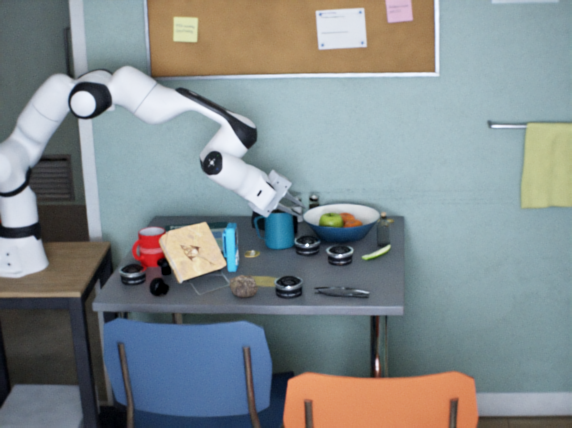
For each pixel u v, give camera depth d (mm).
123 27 3208
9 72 4972
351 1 3086
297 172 3292
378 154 3241
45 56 4925
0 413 3103
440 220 3285
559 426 3370
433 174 3240
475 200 3249
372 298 2627
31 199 2914
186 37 3179
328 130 3236
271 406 2679
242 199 3343
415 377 2022
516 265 3301
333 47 3138
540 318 3349
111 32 3218
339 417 2084
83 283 2851
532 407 3443
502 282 3326
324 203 3314
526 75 3102
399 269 2815
